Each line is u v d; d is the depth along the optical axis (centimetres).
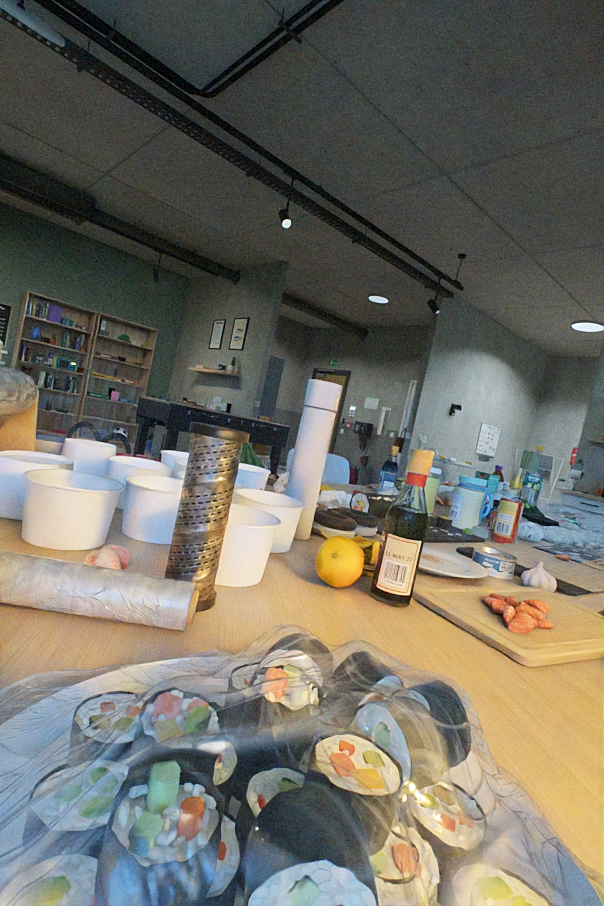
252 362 637.5
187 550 45.4
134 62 255.8
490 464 745.4
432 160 337.6
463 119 290.2
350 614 53.5
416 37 239.3
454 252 482.5
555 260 452.8
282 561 68.1
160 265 763.8
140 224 594.2
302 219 480.3
